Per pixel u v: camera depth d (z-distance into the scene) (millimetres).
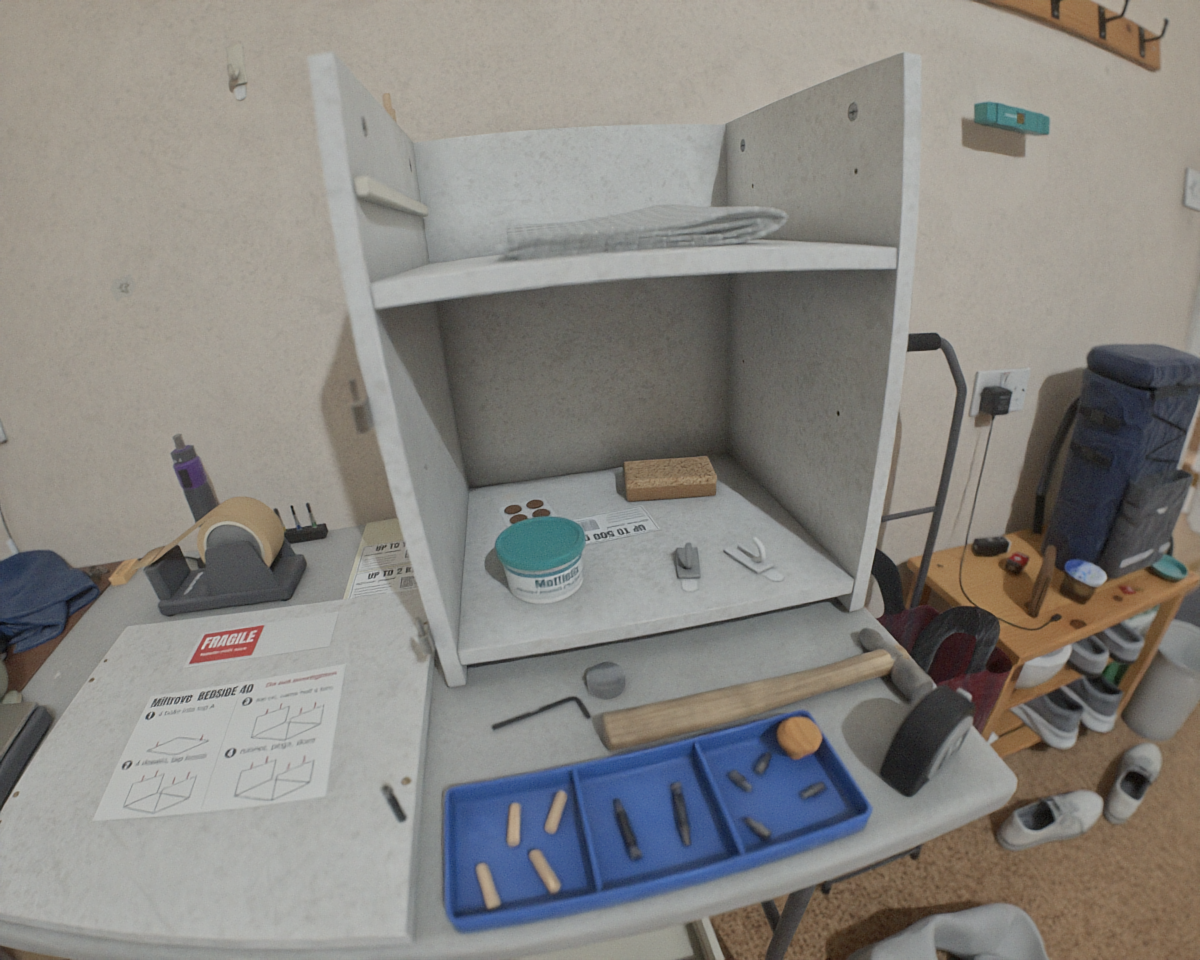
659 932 835
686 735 413
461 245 604
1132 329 918
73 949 240
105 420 650
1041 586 787
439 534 458
